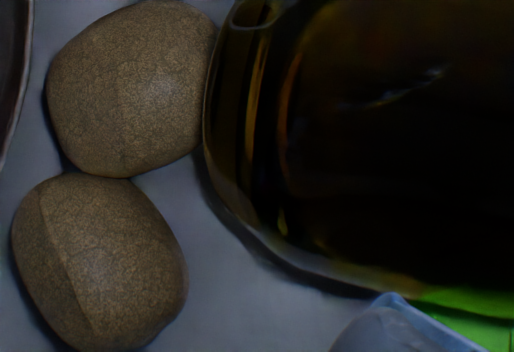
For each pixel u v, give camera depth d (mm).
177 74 311
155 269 315
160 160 319
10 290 370
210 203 346
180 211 349
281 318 335
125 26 323
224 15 349
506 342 292
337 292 329
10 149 373
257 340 337
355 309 327
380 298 128
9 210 372
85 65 320
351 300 327
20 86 339
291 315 334
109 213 317
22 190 371
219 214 345
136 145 313
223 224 344
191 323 345
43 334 364
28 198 324
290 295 334
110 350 320
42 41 372
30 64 373
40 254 314
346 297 328
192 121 313
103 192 321
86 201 318
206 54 320
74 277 309
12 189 372
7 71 368
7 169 373
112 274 309
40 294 315
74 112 318
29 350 366
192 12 328
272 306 336
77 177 326
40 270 314
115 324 309
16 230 322
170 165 352
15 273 369
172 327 348
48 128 369
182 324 346
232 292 341
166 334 348
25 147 371
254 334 338
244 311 339
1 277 371
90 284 308
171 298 317
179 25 321
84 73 319
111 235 313
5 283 371
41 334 364
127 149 314
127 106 310
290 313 334
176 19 323
